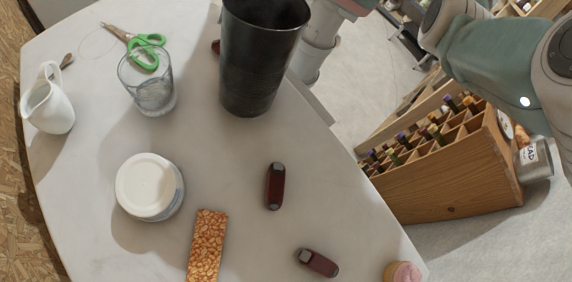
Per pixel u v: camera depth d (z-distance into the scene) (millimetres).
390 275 285
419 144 687
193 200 317
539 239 176
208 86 397
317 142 386
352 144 1385
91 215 279
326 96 1503
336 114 1457
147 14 455
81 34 409
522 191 292
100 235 270
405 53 1940
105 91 363
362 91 1586
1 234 191
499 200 351
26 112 233
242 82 287
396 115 1388
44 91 279
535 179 251
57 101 263
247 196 332
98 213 283
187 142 351
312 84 670
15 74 421
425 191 596
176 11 469
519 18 53
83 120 334
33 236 270
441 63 142
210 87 397
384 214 350
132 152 329
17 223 244
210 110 379
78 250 253
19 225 247
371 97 1580
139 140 339
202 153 348
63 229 259
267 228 317
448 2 131
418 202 642
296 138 383
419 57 1980
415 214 675
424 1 1613
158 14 458
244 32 210
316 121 403
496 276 228
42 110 241
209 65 416
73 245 254
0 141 284
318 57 558
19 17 503
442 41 146
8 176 274
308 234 321
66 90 350
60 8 665
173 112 367
